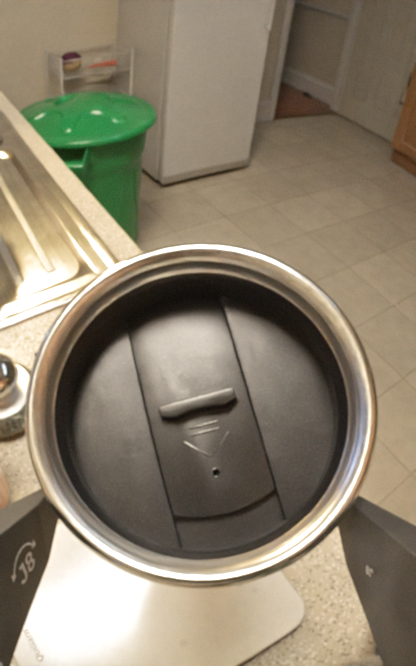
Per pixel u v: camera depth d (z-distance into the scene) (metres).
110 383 0.120
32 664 0.249
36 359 0.104
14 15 1.823
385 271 2.182
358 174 2.921
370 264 2.205
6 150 0.795
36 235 0.622
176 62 1.944
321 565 0.350
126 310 0.122
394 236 2.425
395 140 2.978
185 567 0.089
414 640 0.071
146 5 1.885
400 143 2.954
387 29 2.959
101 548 0.088
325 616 0.317
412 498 1.354
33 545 0.096
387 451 1.476
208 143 2.414
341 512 0.091
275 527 0.107
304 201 2.549
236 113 2.374
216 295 0.129
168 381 0.120
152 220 2.248
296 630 0.308
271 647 0.297
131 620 0.289
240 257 0.113
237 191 2.536
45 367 0.104
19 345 0.479
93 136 1.360
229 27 1.948
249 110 2.409
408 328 1.915
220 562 0.092
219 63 2.079
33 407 0.099
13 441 0.399
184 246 0.114
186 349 0.123
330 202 2.584
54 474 0.095
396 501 1.344
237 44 2.048
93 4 2.033
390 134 3.444
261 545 0.095
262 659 0.289
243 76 2.218
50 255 0.594
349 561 0.105
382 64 3.174
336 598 0.329
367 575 0.095
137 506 0.108
